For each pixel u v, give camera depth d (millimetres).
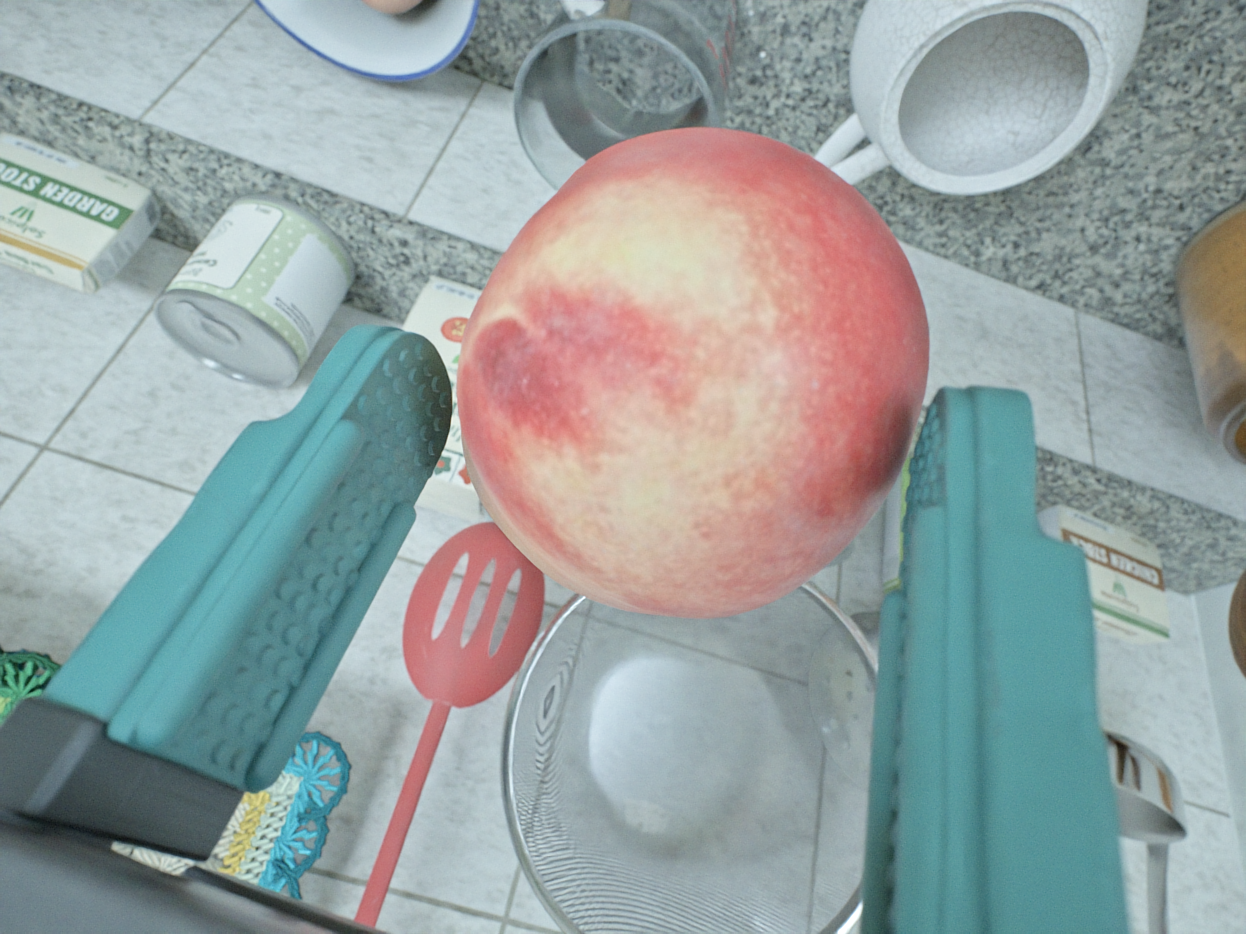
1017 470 82
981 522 78
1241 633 311
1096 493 430
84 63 389
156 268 424
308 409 104
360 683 349
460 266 389
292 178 378
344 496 105
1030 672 67
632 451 93
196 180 380
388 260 399
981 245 482
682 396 90
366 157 408
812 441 94
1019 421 86
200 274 347
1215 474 465
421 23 404
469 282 399
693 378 90
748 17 392
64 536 346
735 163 100
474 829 333
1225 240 407
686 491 95
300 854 313
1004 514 78
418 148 421
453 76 457
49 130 374
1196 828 426
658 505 96
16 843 61
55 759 74
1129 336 508
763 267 91
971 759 64
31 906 57
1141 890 400
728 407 90
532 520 109
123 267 419
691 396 90
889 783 84
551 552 113
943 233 481
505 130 446
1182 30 350
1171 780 344
